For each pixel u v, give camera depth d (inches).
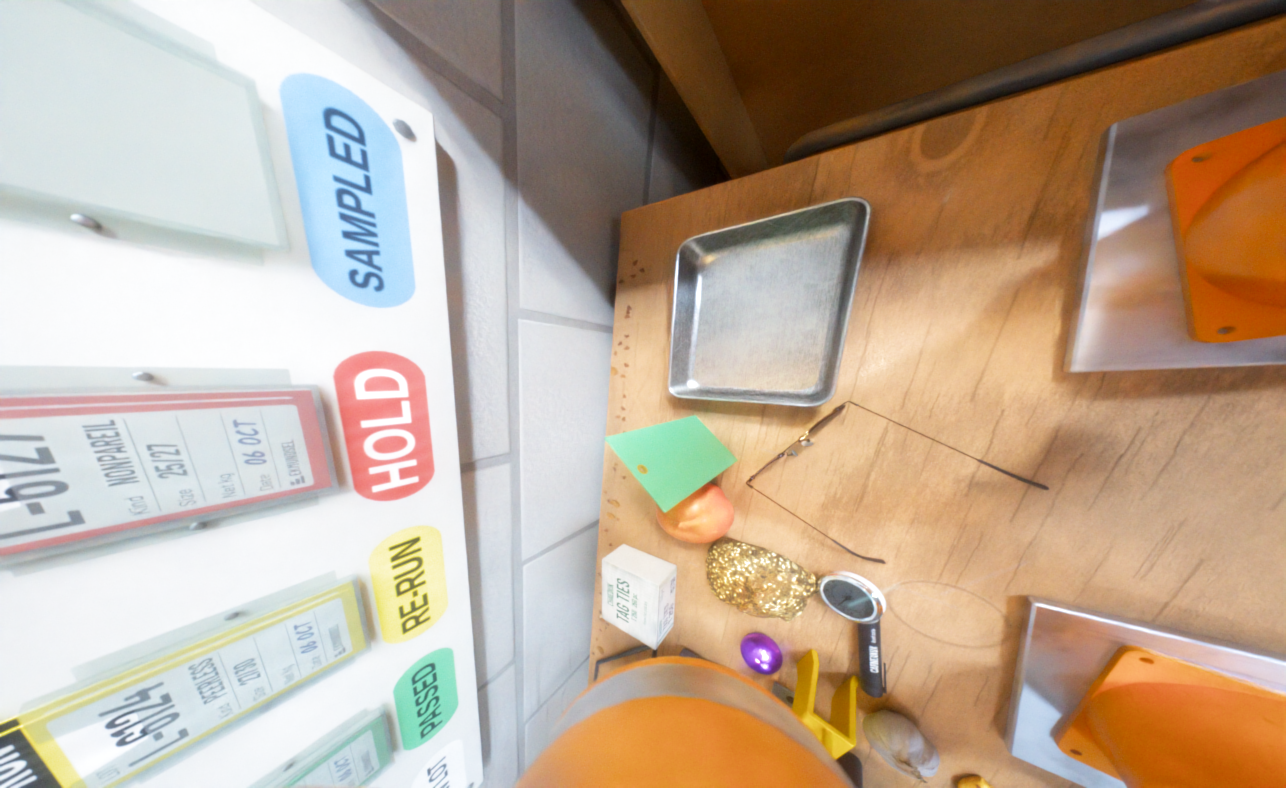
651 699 2.50
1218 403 6.69
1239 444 6.64
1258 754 5.89
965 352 8.73
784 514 12.47
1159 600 7.61
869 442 10.40
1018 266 7.91
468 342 11.02
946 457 9.36
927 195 8.60
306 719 9.25
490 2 9.12
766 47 13.52
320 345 7.56
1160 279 6.56
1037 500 8.46
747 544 13.21
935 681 10.57
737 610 14.54
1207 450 6.87
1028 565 8.79
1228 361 6.30
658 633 15.40
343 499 8.67
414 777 12.90
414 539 10.51
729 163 16.75
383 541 9.75
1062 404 7.91
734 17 12.44
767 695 3.02
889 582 10.81
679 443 11.20
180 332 5.98
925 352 9.21
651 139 15.92
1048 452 8.19
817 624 12.51
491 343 11.70
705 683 2.81
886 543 10.65
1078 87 6.96
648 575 15.28
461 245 10.09
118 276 5.36
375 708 10.86
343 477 8.55
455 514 11.49
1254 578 6.83
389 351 8.69
